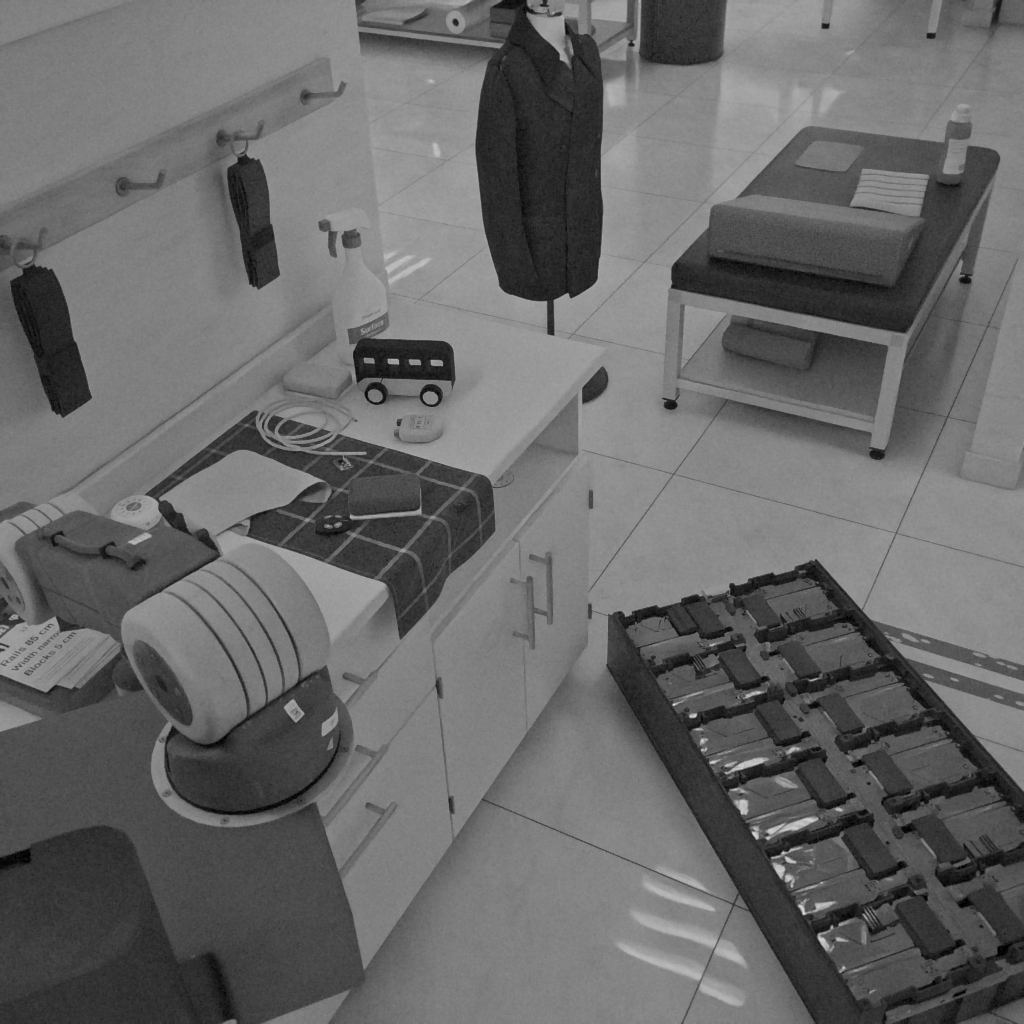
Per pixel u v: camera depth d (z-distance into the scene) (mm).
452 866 2170
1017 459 2995
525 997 1958
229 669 729
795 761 2176
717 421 3354
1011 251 4174
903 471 3125
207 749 766
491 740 2153
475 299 4029
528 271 3133
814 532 2929
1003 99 5470
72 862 587
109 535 884
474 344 2102
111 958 548
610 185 4813
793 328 3386
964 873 1959
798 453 3210
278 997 749
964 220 3336
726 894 2102
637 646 2425
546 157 2994
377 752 1666
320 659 785
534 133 2951
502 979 1985
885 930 1886
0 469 1558
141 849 778
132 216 1647
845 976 1819
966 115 3379
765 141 5154
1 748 854
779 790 2117
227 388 1896
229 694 731
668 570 2830
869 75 5835
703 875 2136
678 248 4301
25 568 930
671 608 2501
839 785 2105
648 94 5732
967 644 2591
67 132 1511
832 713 2243
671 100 5647
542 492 2117
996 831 2032
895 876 1962
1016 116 5280
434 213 4645
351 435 1875
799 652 2379
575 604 2372
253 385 1954
